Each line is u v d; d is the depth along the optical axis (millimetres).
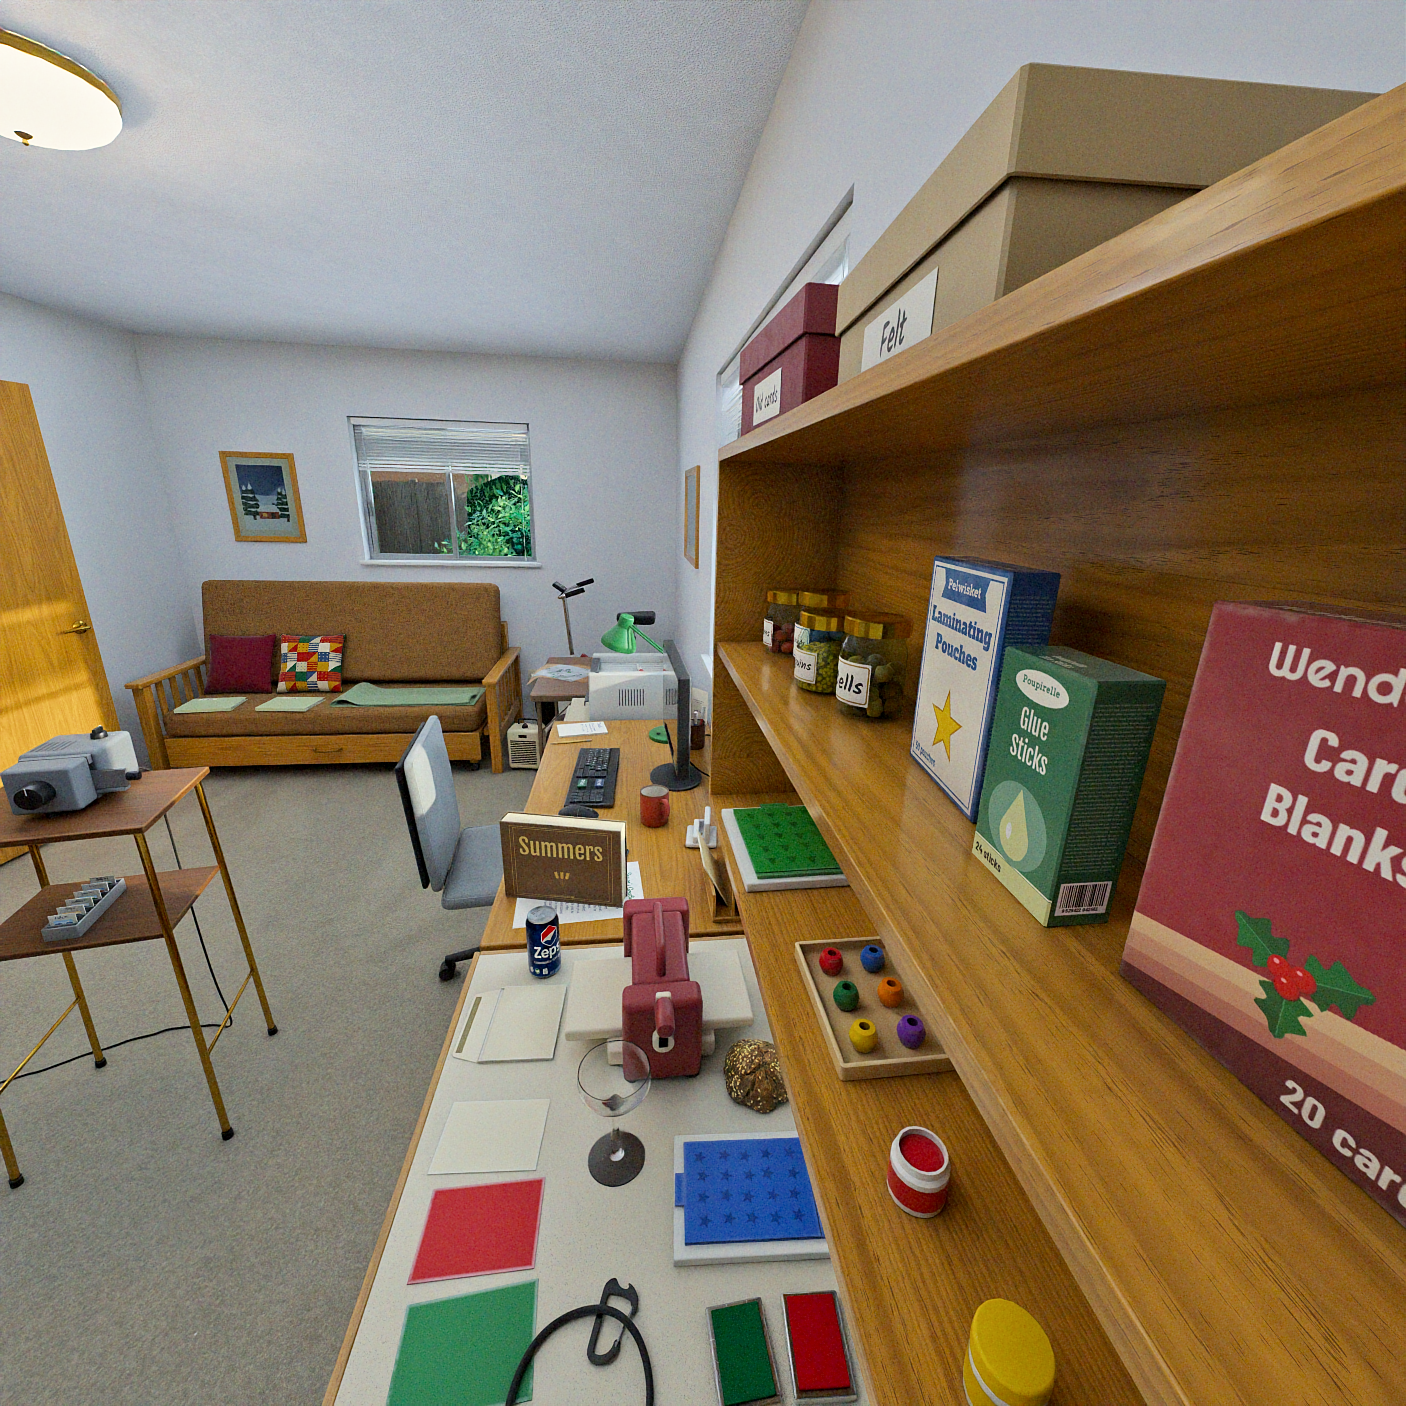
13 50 1228
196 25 1194
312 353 3819
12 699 2787
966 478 558
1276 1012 215
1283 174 117
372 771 3823
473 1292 711
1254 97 222
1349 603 262
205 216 2043
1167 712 352
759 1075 949
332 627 3978
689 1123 912
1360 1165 193
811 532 889
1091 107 219
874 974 616
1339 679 194
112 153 1667
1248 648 220
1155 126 222
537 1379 644
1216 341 189
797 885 753
